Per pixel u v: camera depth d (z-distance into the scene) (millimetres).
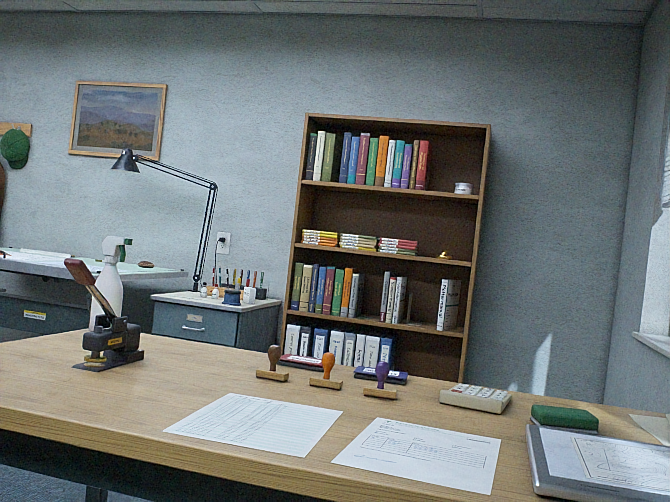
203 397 1176
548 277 3343
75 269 1211
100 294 1291
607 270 3274
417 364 3477
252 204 3735
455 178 3444
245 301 3338
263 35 3736
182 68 3855
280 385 1338
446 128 3255
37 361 1300
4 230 4140
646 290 2636
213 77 3806
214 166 3795
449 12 3402
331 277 3310
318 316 3313
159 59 3893
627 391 2733
